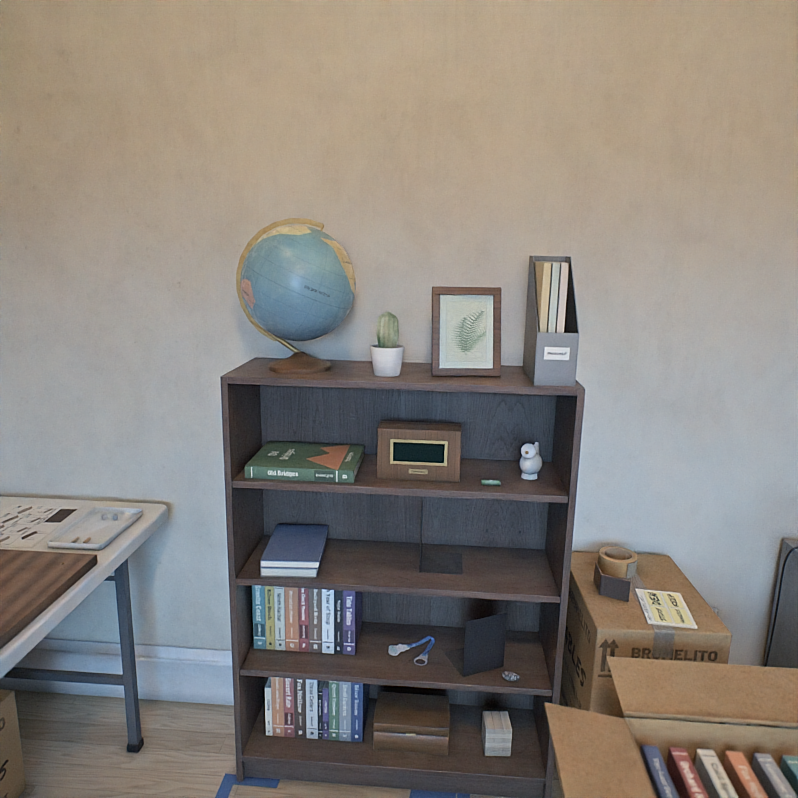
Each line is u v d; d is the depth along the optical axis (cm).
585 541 197.7
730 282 178.2
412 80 173.3
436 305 165.9
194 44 175.5
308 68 174.6
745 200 173.4
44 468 206.3
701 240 176.4
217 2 172.8
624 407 187.9
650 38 166.8
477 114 173.9
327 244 160.3
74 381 199.1
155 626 215.7
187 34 175.1
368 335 189.1
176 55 176.5
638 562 188.3
